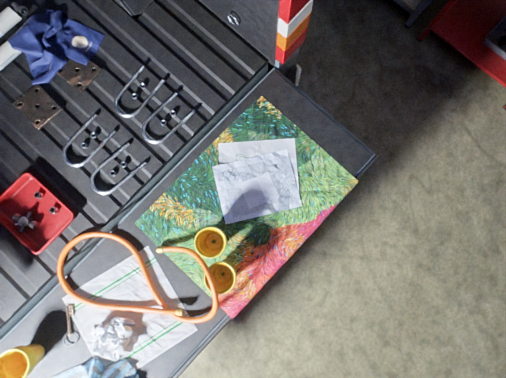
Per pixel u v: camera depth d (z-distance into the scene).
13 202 1.154
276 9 0.922
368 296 1.969
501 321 1.946
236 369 1.914
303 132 1.188
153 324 1.096
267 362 1.918
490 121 2.121
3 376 1.004
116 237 1.121
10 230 1.108
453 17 2.052
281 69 1.274
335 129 1.190
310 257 2.003
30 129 1.194
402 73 2.170
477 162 2.083
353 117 2.128
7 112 1.204
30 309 1.203
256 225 1.141
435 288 1.974
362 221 2.033
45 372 1.077
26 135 1.191
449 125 2.118
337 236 2.021
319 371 1.910
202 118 1.200
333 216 2.038
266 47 1.165
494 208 2.041
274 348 1.929
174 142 1.185
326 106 2.139
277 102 1.205
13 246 1.135
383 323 1.947
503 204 2.044
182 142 1.185
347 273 1.989
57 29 1.227
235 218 1.144
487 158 2.086
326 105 2.140
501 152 2.091
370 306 1.961
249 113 1.199
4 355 1.009
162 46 1.239
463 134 2.109
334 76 2.169
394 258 2.000
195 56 1.232
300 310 1.959
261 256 1.126
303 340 1.935
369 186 2.064
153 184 1.249
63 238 1.141
